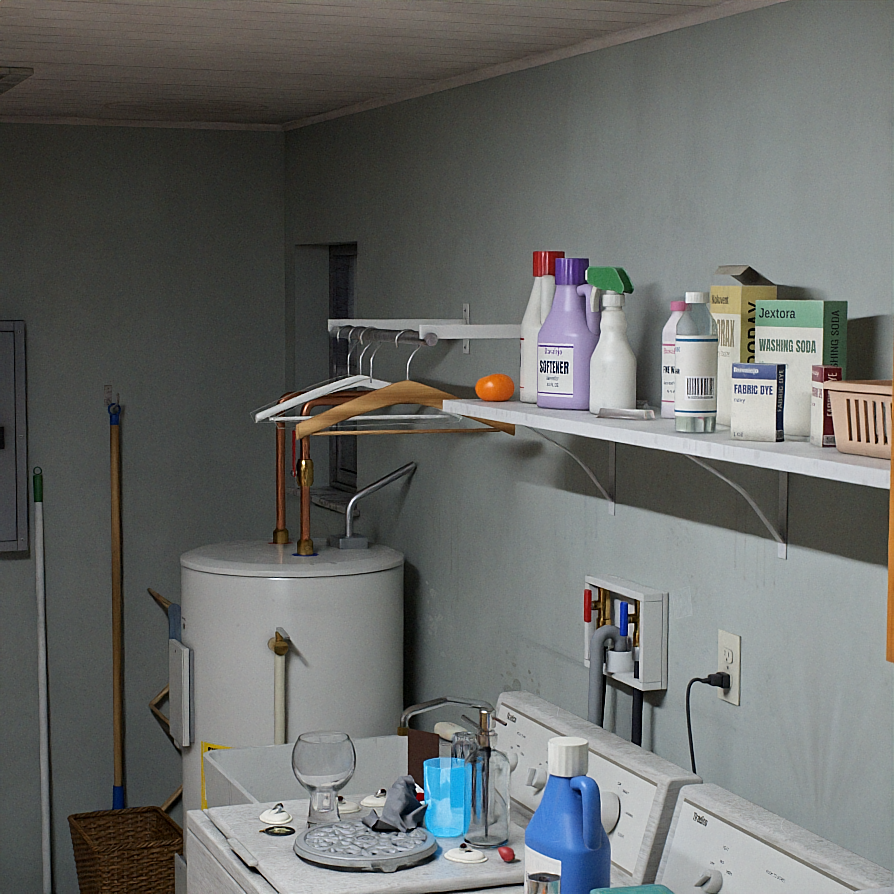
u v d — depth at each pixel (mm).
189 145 5456
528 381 3478
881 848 2796
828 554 2908
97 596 5469
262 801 4164
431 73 4197
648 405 3441
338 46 3725
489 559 4175
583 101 3670
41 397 5369
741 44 3109
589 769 3248
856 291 2818
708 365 2777
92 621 5470
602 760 3215
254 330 5566
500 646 4129
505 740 3569
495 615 4151
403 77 4279
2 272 5305
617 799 3122
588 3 3143
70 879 5508
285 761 4181
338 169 5090
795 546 2996
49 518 5404
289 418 3971
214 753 4124
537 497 3924
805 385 2739
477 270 4195
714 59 3193
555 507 3842
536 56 3830
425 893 2971
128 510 5480
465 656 4323
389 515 4781
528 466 3963
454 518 4364
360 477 4986
